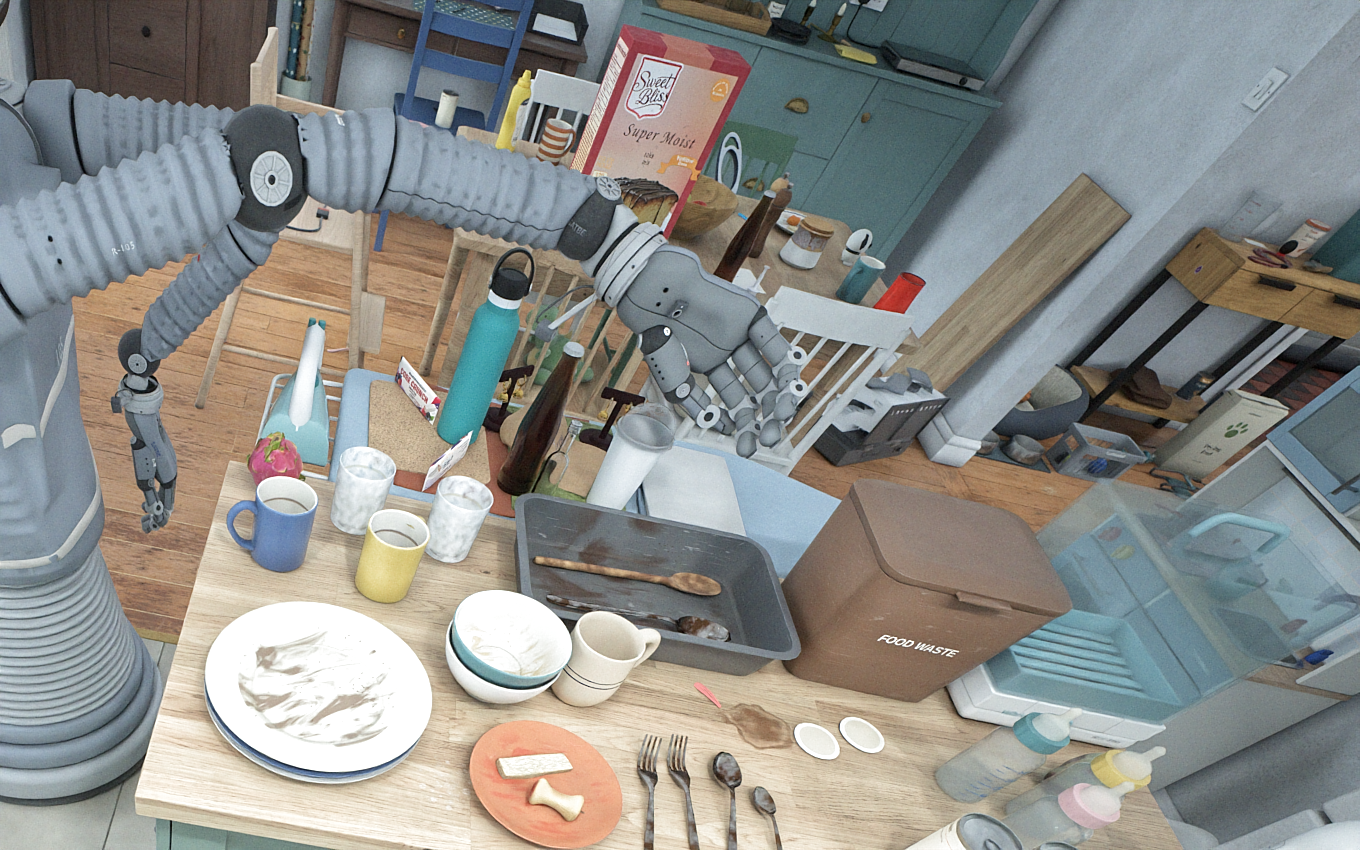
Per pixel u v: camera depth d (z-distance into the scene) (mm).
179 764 864
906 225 3608
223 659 895
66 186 834
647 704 1034
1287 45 2398
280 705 895
